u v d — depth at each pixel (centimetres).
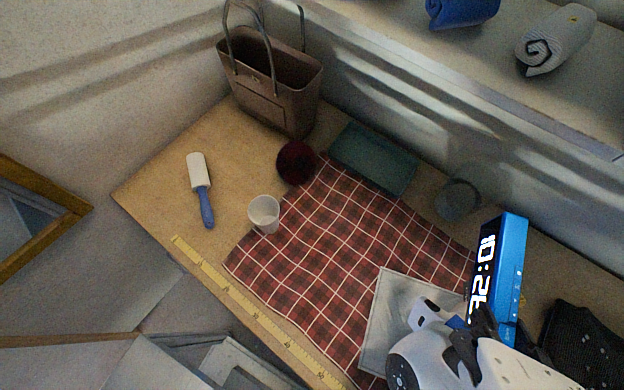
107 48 58.7
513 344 30.0
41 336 87.4
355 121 93.1
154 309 145.9
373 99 84.2
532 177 68.9
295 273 70.7
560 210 70.5
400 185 82.4
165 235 74.2
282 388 119.8
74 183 68.9
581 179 61.7
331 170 84.3
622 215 61.8
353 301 68.0
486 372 22.9
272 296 68.0
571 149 58.6
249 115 93.1
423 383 35.7
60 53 52.8
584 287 71.0
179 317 144.6
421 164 86.3
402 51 38.7
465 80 36.0
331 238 75.0
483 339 25.7
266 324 65.2
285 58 78.7
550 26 31.9
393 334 64.9
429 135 80.3
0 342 76.2
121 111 68.7
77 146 64.6
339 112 94.7
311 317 66.2
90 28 54.5
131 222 92.5
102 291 99.4
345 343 63.9
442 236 75.9
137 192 79.6
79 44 54.4
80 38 54.1
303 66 77.0
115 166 75.8
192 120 90.2
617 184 57.9
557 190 67.2
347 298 68.3
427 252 73.9
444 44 38.2
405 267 72.0
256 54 84.4
